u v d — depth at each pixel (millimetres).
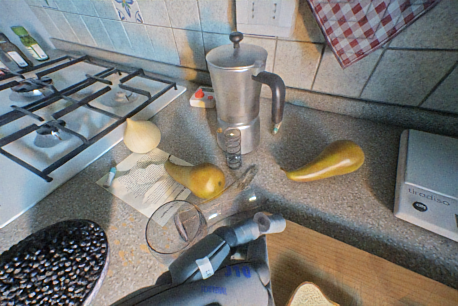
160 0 494
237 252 158
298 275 231
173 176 335
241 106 313
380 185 327
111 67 661
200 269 92
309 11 366
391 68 367
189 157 397
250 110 327
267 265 109
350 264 237
